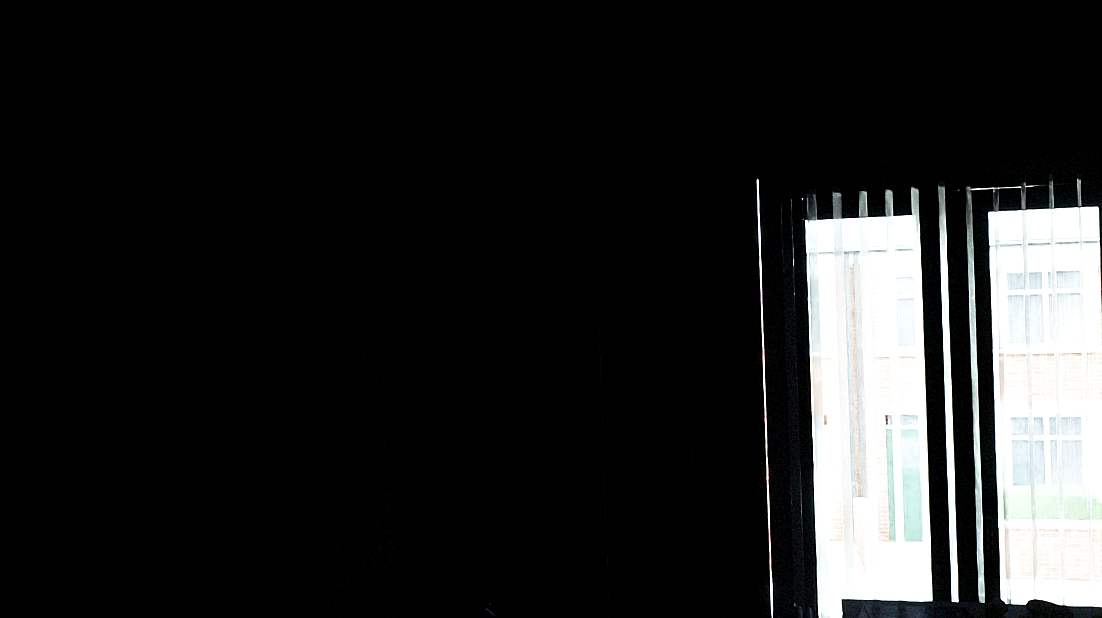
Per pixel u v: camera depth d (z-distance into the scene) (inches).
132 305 44.44
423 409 81.08
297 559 58.07
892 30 92.32
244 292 53.98
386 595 69.11
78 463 40.65
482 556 95.95
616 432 110.92
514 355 97.84
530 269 97.38
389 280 74.72
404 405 75.79
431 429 82.82
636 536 114.46
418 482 79.38
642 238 122.58
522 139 117.49
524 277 97.53
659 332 122.26
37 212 38.83
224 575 51.10
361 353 67.81
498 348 98.19
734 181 120.06
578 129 124.17
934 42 97.41
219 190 51.85
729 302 120.36
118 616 42.80
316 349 61.40
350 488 65.40
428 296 83.18
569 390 96.68
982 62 106.91
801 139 118.29
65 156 40.50
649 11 83.43
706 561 118.30
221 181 52.07
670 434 122.11
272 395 55.36
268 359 55.16
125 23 44.62
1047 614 104.86
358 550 65.57
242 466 53.18
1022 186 117.29
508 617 87.92
